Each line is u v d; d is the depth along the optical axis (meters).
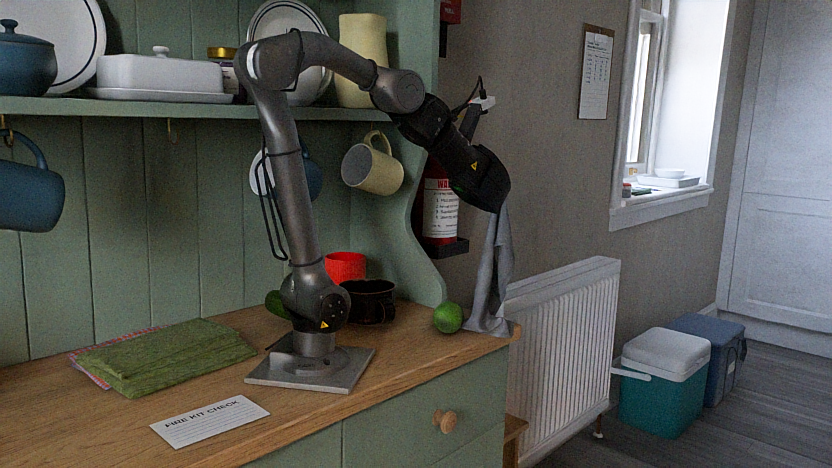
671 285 3.216
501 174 1.143
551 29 2.013
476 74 1.759
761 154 3.569
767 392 3.045
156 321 1.121
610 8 2.285
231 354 1.002
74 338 1.022
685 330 2.921
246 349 1.024
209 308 1.196
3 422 0.797
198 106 0.882
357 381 0.939
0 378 0.919
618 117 2.461
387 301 1.150
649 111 3.393
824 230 3.422
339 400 0.877
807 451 2.524
